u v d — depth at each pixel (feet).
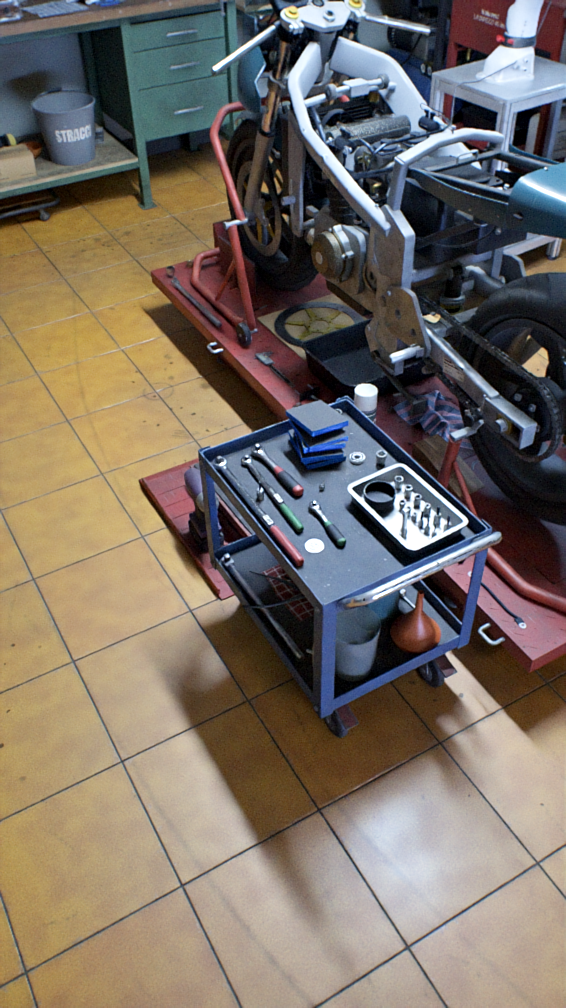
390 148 7.315
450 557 5.336
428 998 5.319
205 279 10.845
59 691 7.064
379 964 5.472
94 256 12.806
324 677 5.899
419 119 7.732
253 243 10.226
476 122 14.322
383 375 8.638
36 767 6.554
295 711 6.874
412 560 5.819
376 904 5.746
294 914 5.709
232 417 9.784
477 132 6.878
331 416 6.509
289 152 8.048
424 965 5.460
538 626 6.627
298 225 8.393
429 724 6.760
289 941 5.584
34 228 13.561
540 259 12.440
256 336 9.820
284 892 5.818
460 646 6.662
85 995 5.373
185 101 13.421
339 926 5.647
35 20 11.492
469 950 5.520
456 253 7.149
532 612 6.731
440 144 6.754
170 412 9.880
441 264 7.374
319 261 8.192
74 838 6.130
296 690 7.022
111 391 10.214
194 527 8.198
